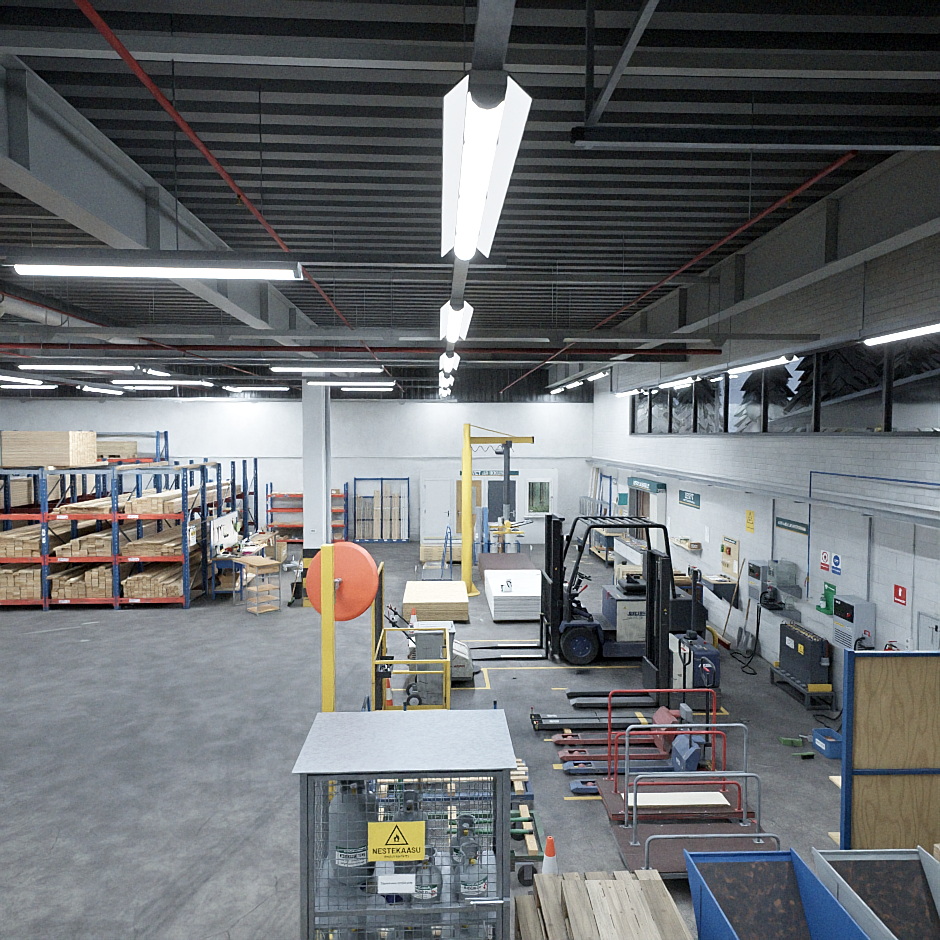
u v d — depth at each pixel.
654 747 7.792
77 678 9.968
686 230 7.319
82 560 13.700
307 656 10.917
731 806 6.104
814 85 4.290
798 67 3.718
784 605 10.148
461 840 4.205
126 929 4.961
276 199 6.496
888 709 4.978
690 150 5.247
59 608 13.925
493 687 9.598
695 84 4.267
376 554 20.110
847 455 8.676
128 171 5.649
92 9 2.210
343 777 3.671
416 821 3.698
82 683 9.769
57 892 5.363
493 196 2.388
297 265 3.663
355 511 22.558
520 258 8.482
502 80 1.633
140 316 12.825
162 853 5.837
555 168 5.686
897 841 5.030
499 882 3.738
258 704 8.994
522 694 9.345
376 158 5.402
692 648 8.875
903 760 5.002
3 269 9.188
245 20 3.729
